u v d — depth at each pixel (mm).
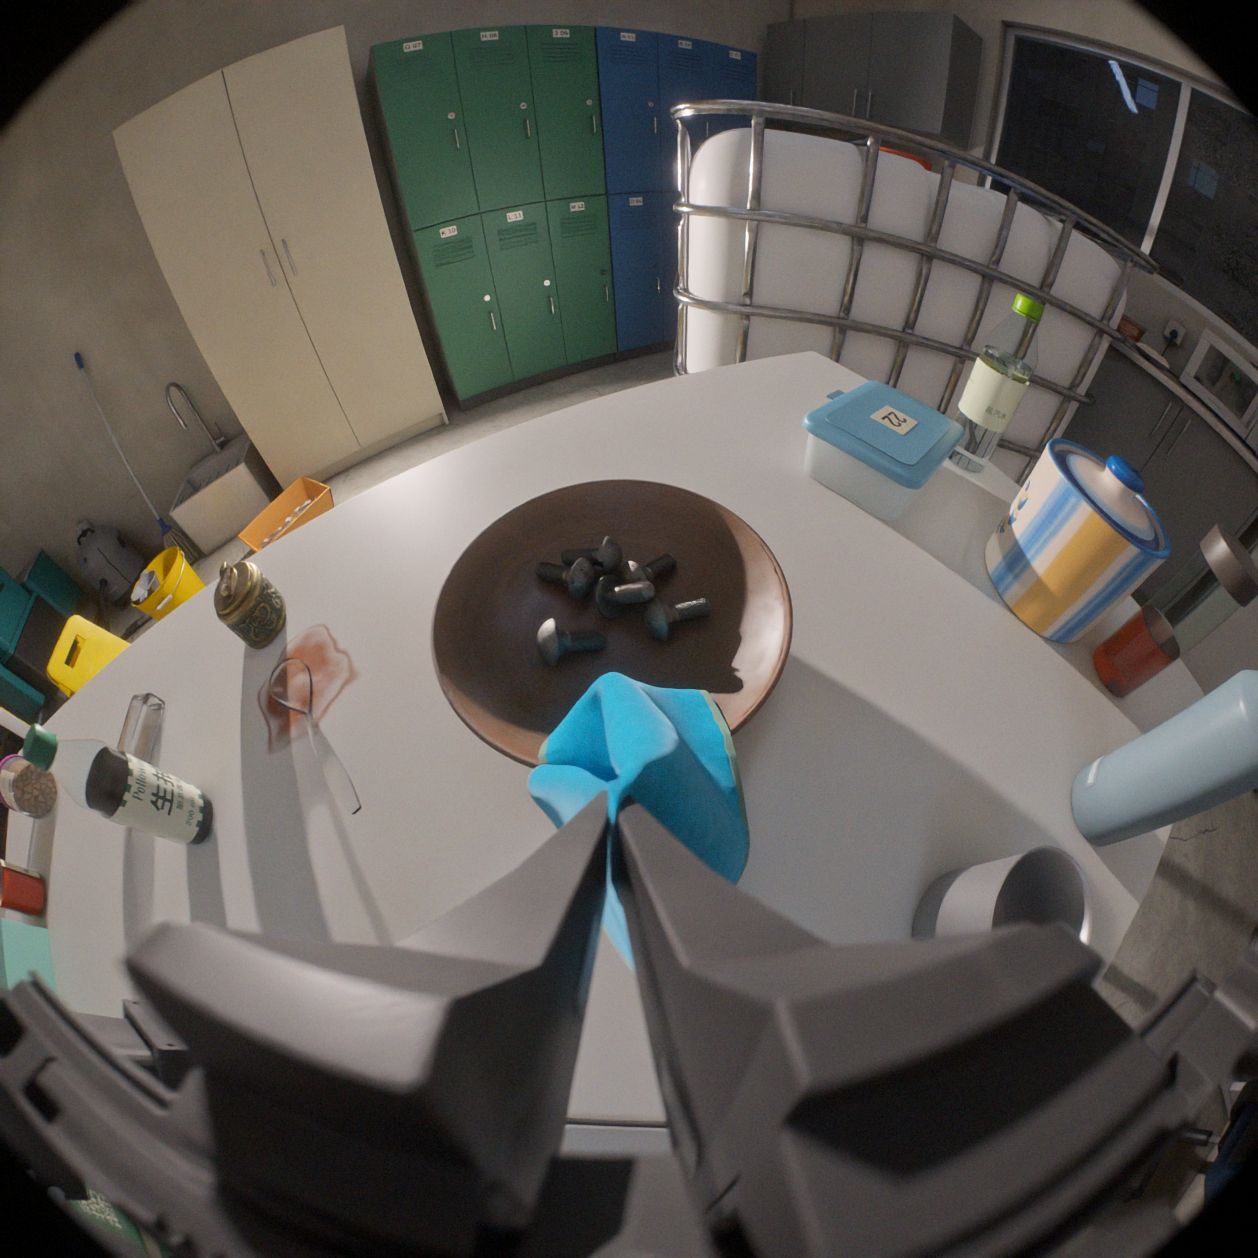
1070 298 495
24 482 770
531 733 251
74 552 1228
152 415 1214
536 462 450
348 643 330
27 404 592
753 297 747
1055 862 149
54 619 1014
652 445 457
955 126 778
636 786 94
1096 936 160
